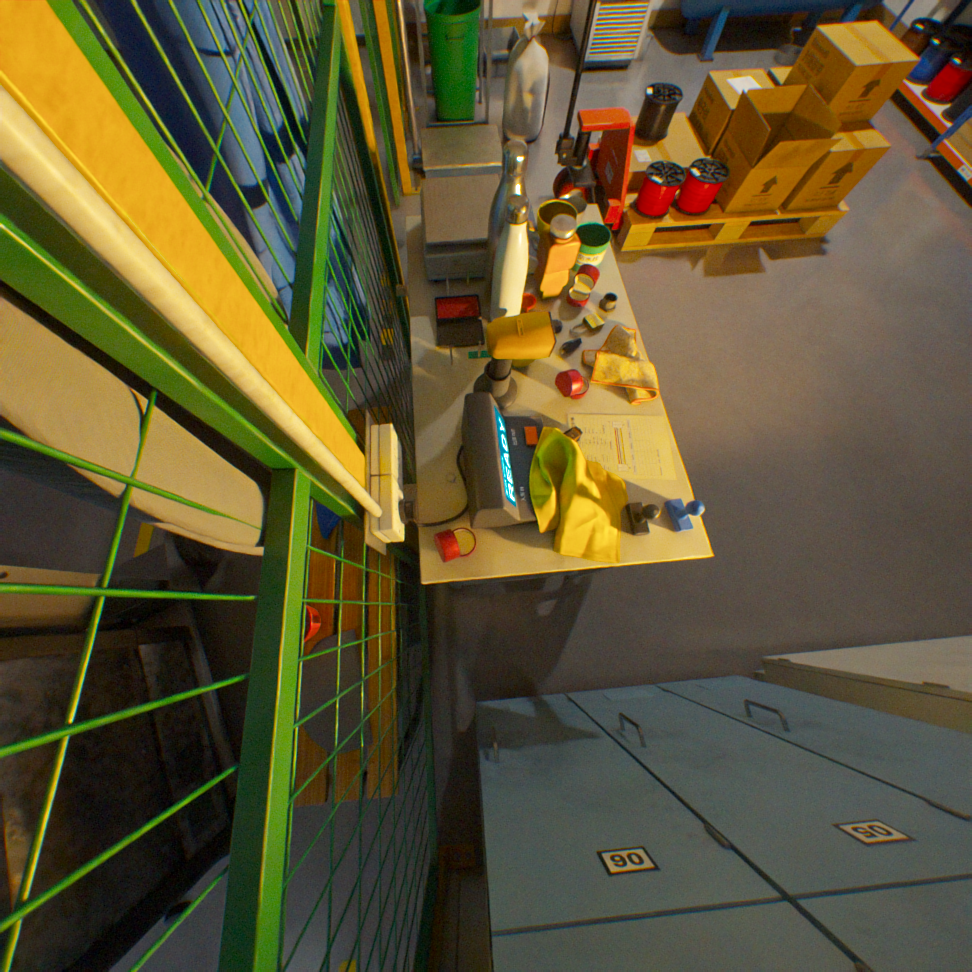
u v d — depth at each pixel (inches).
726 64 104.43
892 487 58.12
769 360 67.15
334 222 25.62
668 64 104.63
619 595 52.47
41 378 5.96
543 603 52.14
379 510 18.86
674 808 19.50
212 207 10.69
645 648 49.96
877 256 76.56
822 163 65.53
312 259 16.25
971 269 75.05
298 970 38.94
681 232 78.29
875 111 65.81
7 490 58.85
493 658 49.63
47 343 6.27
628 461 27.96
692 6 97.59
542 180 86.22
